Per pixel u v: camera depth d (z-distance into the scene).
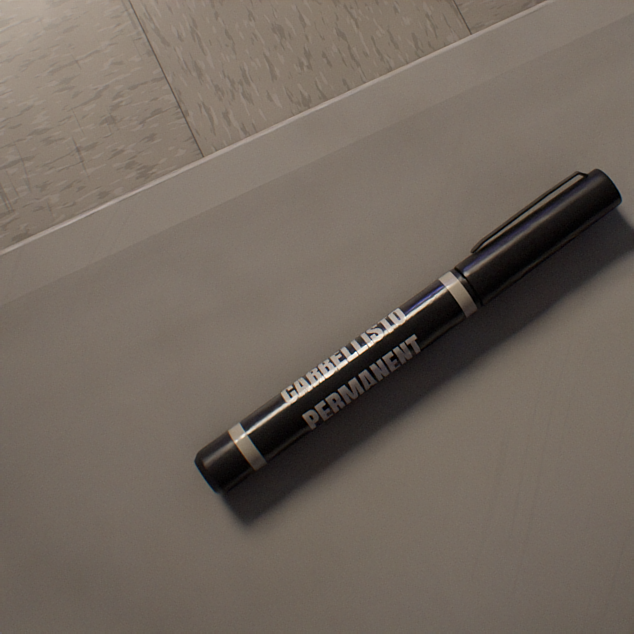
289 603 0.377
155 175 1.419
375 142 0.407
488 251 0.387
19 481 0.382
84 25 1.454
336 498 0.383
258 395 0.389
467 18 1.467
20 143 1.423
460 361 0.393
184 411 0.388
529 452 0.388
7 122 1.428
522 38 0.415
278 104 1.440
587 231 0.402
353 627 0.376
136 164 1.421
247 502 0.383
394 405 0.390
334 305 0.396
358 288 0.397
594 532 0.383
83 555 0.378
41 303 0.393
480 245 0.389
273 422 0.375
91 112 1.433
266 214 0.401
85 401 0.388
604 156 0.408
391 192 0.403
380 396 0.390
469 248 0.400
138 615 0.375
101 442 0.385
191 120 1.434
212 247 0.398
